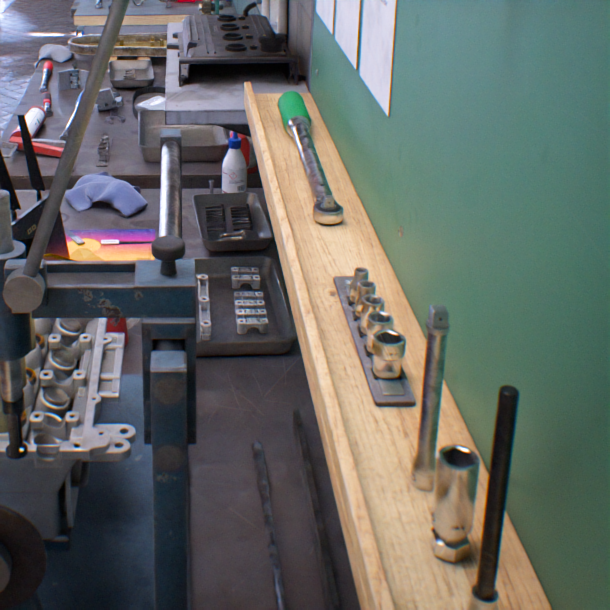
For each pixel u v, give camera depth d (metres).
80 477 1.009
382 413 0.688
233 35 1.752
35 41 7.618
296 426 1.332
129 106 2.884
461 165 0.682
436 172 0.747
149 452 1.326
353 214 1.019
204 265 1.836
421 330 0.797
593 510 0.469
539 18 0.533
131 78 3.108
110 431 1.018
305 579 1.121
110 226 2.066
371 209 0.999
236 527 1.203
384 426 0.673
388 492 0.609
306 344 0.763
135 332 1.650
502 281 0.597
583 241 0.478
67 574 1.117
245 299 1.721
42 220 0.789
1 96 6.189
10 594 0.921
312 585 1.113
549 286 0.522
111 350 1.172
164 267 0.847
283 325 1.650
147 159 2.421
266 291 1.778
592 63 0.466
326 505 1.239
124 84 3.029
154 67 3.307
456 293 0.696
